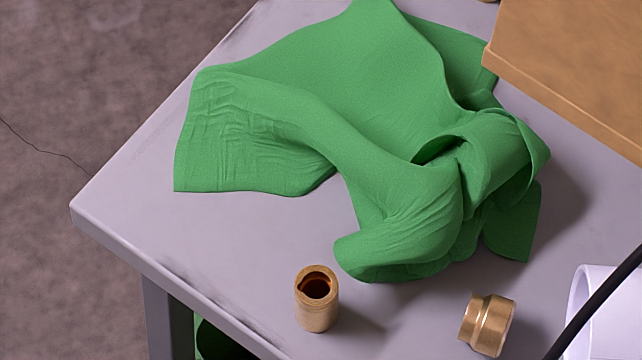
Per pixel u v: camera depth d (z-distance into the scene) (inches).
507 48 30.25
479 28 51.83
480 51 51.37
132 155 49.22
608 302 43.51
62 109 90.46
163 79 91.62
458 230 46.12
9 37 92.33
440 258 47.10
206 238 48.13
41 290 85.64
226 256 47.90
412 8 52.03
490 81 50.91
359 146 46.22
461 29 51.78
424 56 49.30
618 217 49.11
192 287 47.42
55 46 92.22
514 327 47.36
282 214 48.60
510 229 48.50
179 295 48.11
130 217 48.31
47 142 89.50
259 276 47.68
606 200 49.34
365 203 48.32
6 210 87.57
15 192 88.07
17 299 85.35
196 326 62.20
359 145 46.23
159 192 48.72
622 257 48.52
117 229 48.12
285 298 47.41
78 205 48.40
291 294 47.47
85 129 89.97
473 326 45.89
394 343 46.96
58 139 89.62
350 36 50.83
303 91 47.88
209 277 47.58
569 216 49.04
